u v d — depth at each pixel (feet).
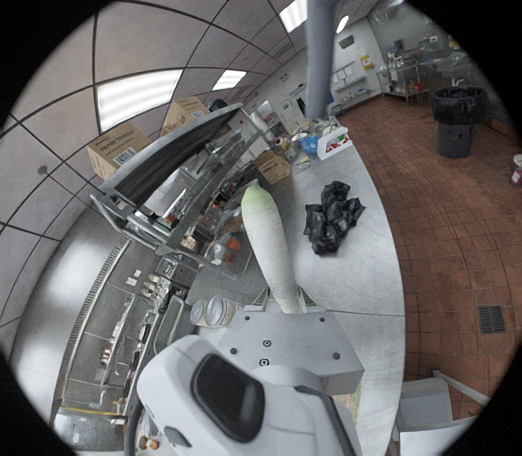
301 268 2.059
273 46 4.844
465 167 2.023
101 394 3.682
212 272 3.912
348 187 2.232
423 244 2.662
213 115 2.889
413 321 2.061
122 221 2.934
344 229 1.729
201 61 3.194
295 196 3.279
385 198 4.244
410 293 2.426
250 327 0.418
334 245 1.826
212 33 2.070
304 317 0.452
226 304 1.988
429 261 2.372
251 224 0.659
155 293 7.990
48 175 1.339
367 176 2.067
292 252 2.364
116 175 1.383
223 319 1.839
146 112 3.619
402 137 4.738
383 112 6.946
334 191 2.056
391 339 0.849
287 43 5.130
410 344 1.844
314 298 1.654
